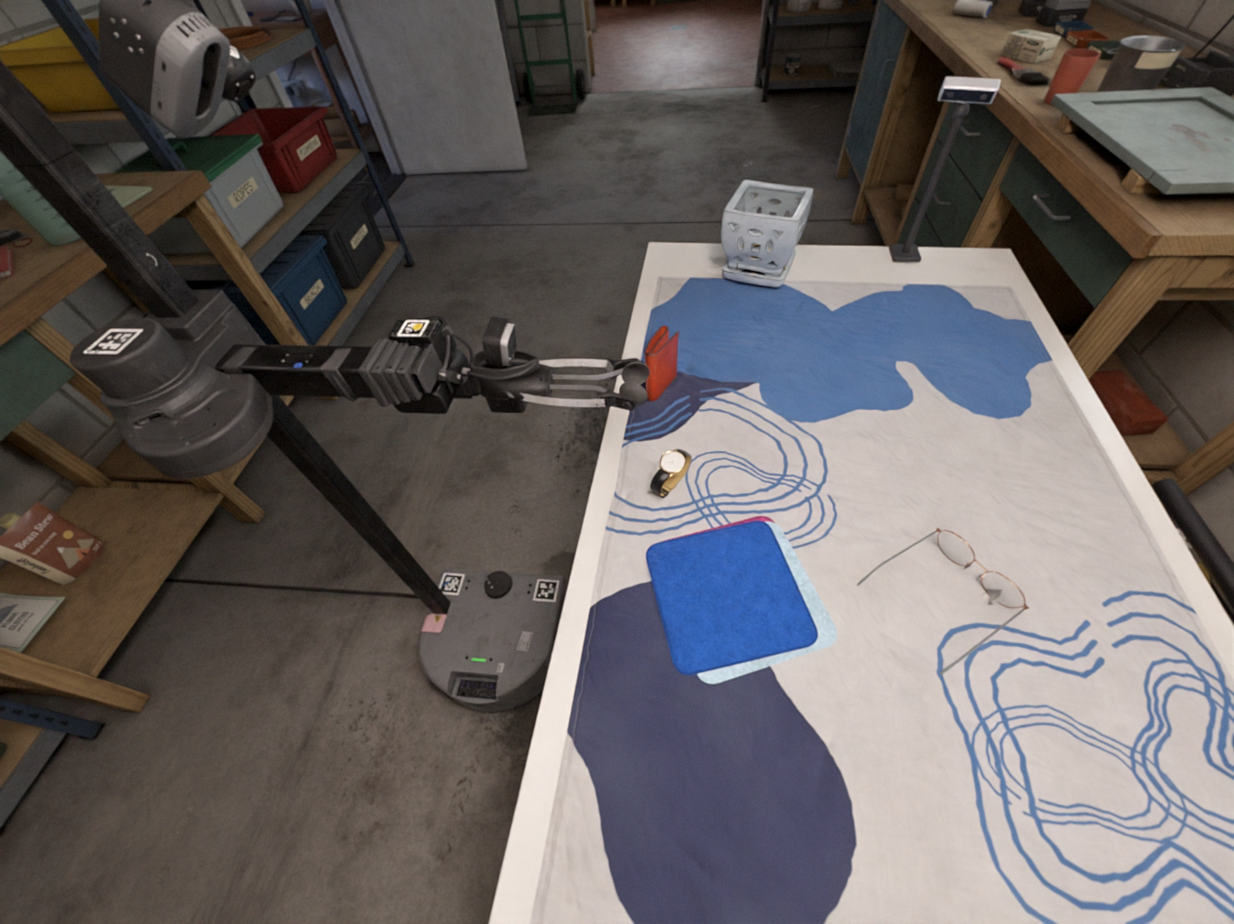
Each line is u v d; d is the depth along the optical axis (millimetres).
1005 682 603
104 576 1404
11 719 1147
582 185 3175
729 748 578
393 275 2648
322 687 1362
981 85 906
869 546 714
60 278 1107
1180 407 1495
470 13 2743
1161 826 512
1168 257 932
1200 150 997
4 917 1100
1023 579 679
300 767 1246
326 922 1062
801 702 603
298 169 1982
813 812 536
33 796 1242
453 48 2868
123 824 1194
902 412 876
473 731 1272
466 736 1266
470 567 1559
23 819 1213
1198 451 1357
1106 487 759
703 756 574
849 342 998
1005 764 552
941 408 877
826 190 2936
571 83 4010
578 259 2634
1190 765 541
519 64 4154
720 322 1062
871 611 665
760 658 629
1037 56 1467
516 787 1192
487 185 3260
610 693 622
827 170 3096
